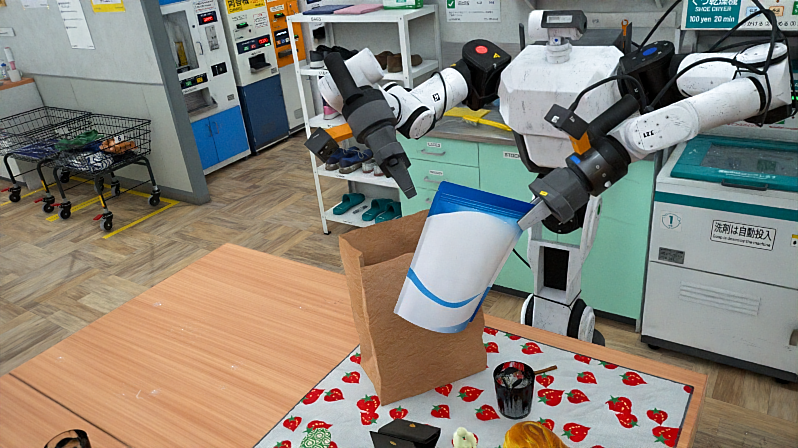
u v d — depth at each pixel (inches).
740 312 88.04
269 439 49.40
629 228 96.37
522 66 55.89
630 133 40.02
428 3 122.29
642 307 102.51
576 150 41.65
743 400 88.49
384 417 50.35
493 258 42.22
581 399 50.02
